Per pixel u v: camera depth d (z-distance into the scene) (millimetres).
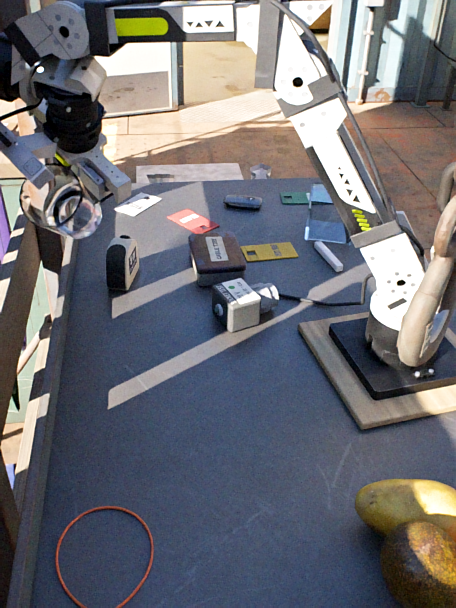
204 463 704
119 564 602
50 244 1396
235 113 4112
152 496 666
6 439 1809
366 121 4056
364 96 4339
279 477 690
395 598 543
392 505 595
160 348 866
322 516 650
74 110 709
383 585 590
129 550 614
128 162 3444
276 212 1203
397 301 758
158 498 664
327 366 825
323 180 692
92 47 658
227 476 689
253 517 647
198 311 937
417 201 3123
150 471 693
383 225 704
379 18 4078
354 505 662
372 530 638
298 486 680
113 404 776
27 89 705
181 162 3459
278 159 3520
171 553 612
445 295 318
